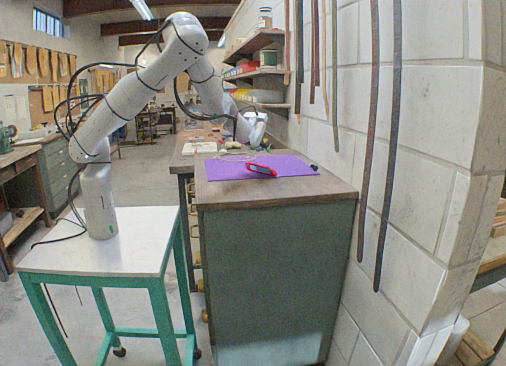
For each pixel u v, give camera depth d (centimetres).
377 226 87.1
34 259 70.7
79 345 134.4
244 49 218.6
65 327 145.5
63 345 78.7
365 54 84.5
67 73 440.1
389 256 80.8
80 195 357.5
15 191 265.8
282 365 119.7
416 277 68.3
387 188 73.4
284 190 97.2
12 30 258.8
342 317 111.4
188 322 124.2
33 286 69.0
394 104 66.5
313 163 119.4
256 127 100.6
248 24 258.2
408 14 61.6
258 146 108.0
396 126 66.9
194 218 296.3
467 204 52.3
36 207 262.3
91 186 78.4
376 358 84.8
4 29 241.9
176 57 59.5
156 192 368.2
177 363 81.1
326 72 113.9
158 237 86.6
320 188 98.7
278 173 114.0
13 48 261.1
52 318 75.8
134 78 62.7
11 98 276.1
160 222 96.4
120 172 457.0
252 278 100.4
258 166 113.7
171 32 57.2
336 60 94.0
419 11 57.5
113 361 127.8
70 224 93.0
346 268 108.3
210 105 83.2
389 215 80.5
